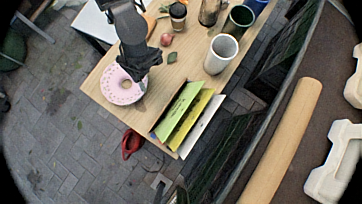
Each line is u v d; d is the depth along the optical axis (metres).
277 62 0.929
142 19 0.274
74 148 1.324
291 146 0.447
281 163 0.438
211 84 0.619
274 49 1.191
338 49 0.599
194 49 0.642
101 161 1.312
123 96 0.577
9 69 1.287
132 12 0.262
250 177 0.507
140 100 0.602
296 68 0.575
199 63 0.633
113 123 1.369
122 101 0.563
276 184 0.430
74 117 1.367
